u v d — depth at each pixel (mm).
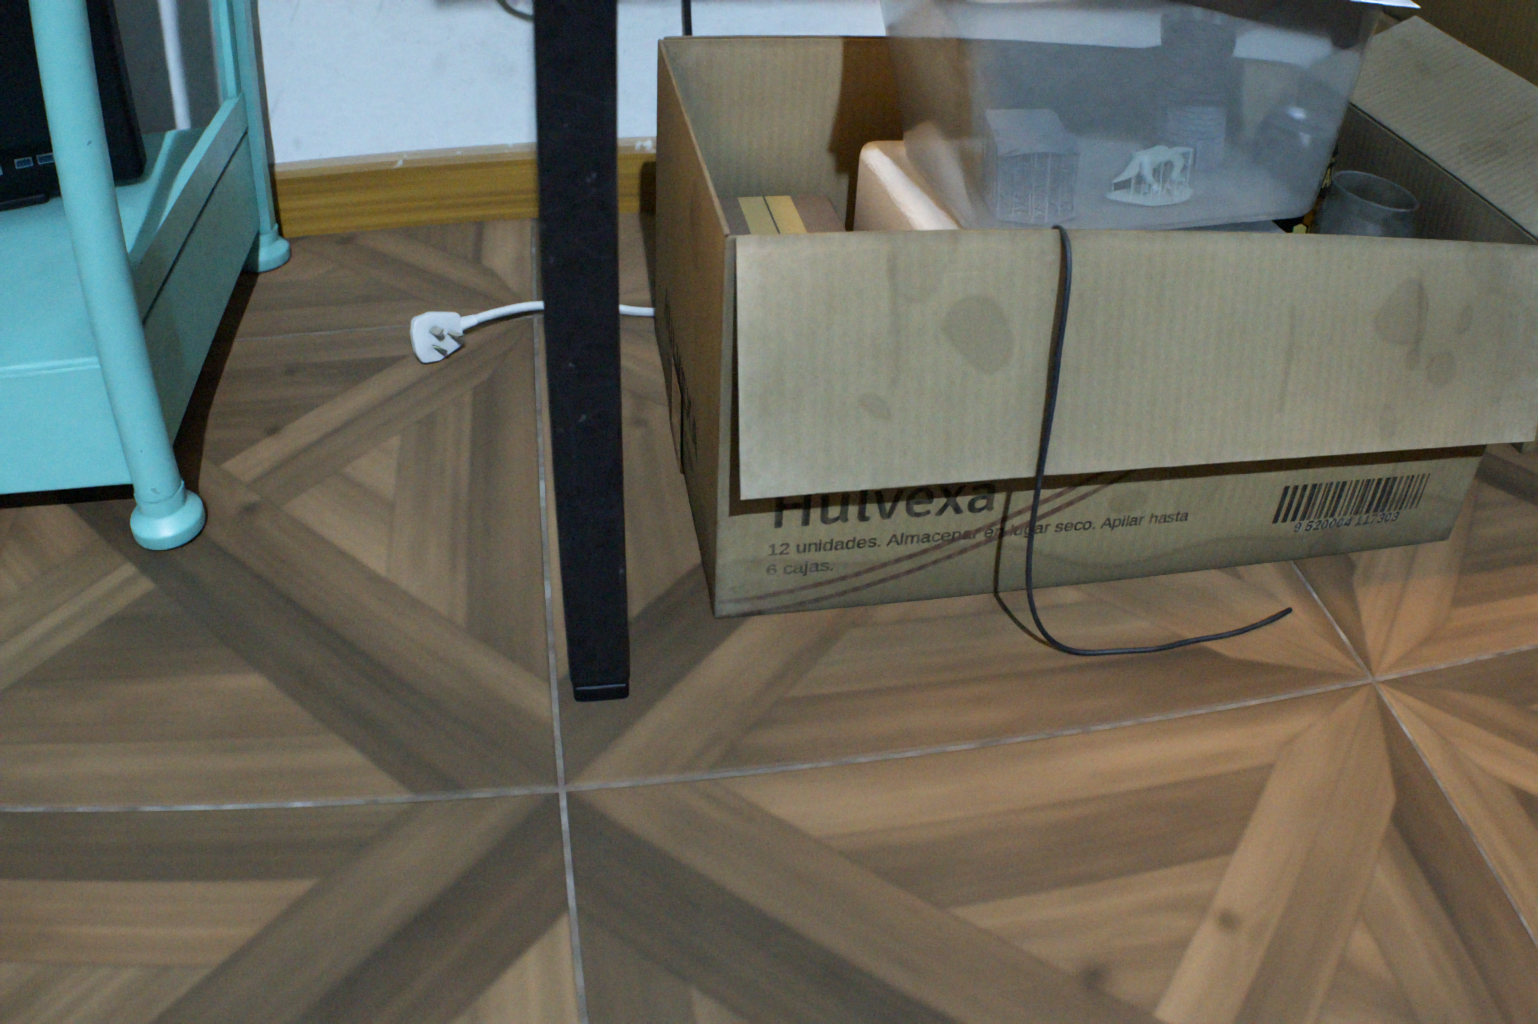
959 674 675
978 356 600
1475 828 582
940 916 545
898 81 867
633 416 863
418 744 612
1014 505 689
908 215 770
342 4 976
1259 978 514
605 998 501
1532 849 568
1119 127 918
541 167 466
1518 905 539
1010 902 552
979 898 554
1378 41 888
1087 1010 503
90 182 579
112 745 589
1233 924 540
